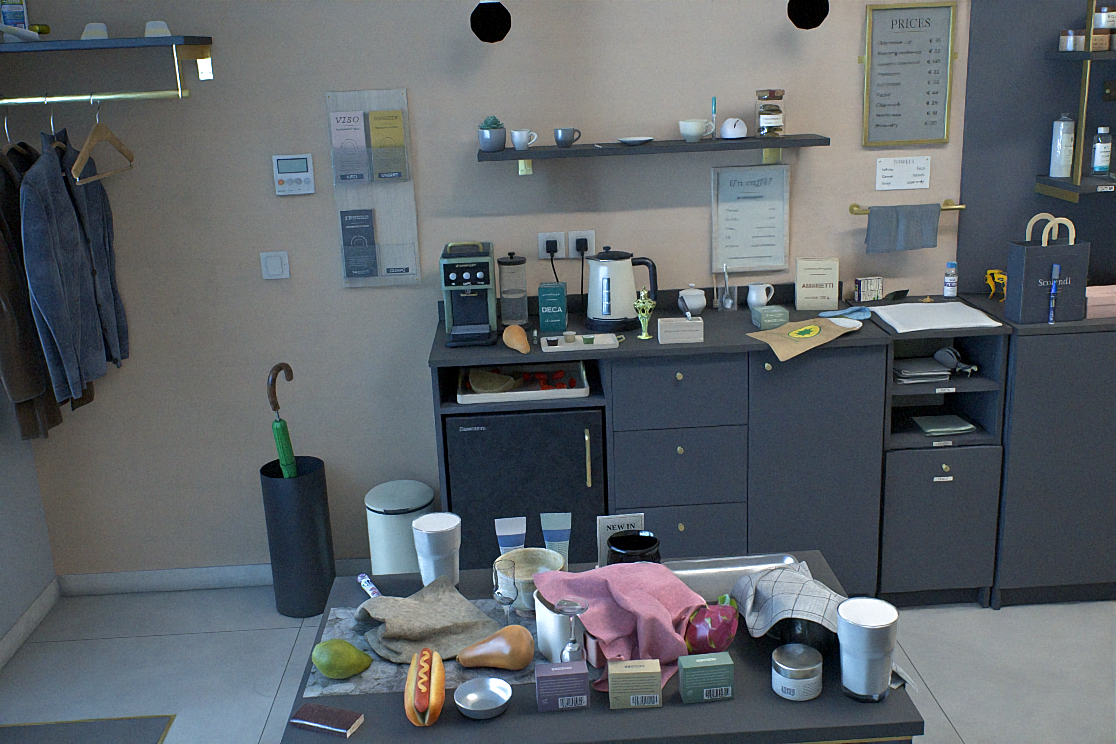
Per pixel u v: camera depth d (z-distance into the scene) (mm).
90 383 3445
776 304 3554
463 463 3190
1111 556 3359
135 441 3626
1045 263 3146
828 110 3429
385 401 3625
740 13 3339
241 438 3639
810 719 1557
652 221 3500
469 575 2027
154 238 3448
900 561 3352
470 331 3194
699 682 1599
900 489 3286
